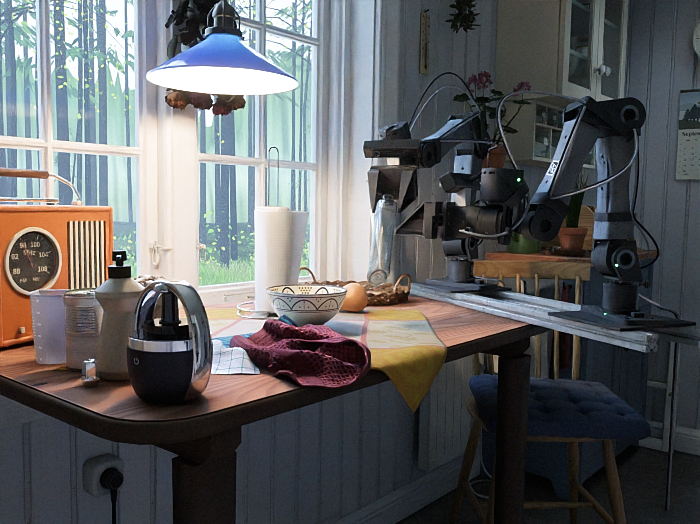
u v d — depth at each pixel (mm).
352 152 1997
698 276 2771
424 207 1266
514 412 1430
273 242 1455
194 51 1188
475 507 1881
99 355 926
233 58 1164
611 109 1233
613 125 1232
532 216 1253
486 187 1236
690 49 2743
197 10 1478
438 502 2311
